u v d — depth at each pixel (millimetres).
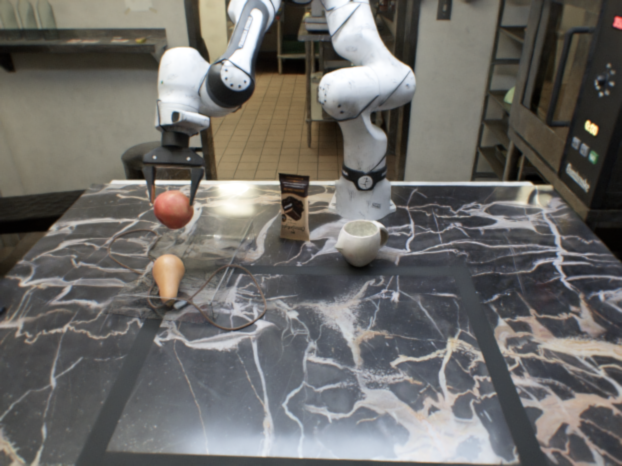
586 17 1523
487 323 996
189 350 936
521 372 884
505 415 804
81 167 2995
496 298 1065
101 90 2760
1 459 742
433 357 917
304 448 755
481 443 761
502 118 2567
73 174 3019
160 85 1068
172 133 1063
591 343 946
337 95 1168
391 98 1225
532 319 1006
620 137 1408
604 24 1443
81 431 784
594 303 1049
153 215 1394
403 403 827
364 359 914
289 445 760
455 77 2683
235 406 824
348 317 1015
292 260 1195
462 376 877
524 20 2534
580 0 1559
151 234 1305
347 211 1364
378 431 780
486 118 2792
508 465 729
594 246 1241
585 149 1531
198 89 1094
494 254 1213
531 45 1928
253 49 1062
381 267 1167
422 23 2552
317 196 1490
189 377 879
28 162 2986
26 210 2329
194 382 869
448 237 1282
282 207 1232
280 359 915
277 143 4439
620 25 1361
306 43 3910
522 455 742
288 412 813
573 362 904
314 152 4248
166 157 1072
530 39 1937
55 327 994
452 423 792
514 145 2176
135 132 2877
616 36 1383
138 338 965
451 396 839
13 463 736
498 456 741
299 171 3904
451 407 819
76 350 938
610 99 1410
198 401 833
